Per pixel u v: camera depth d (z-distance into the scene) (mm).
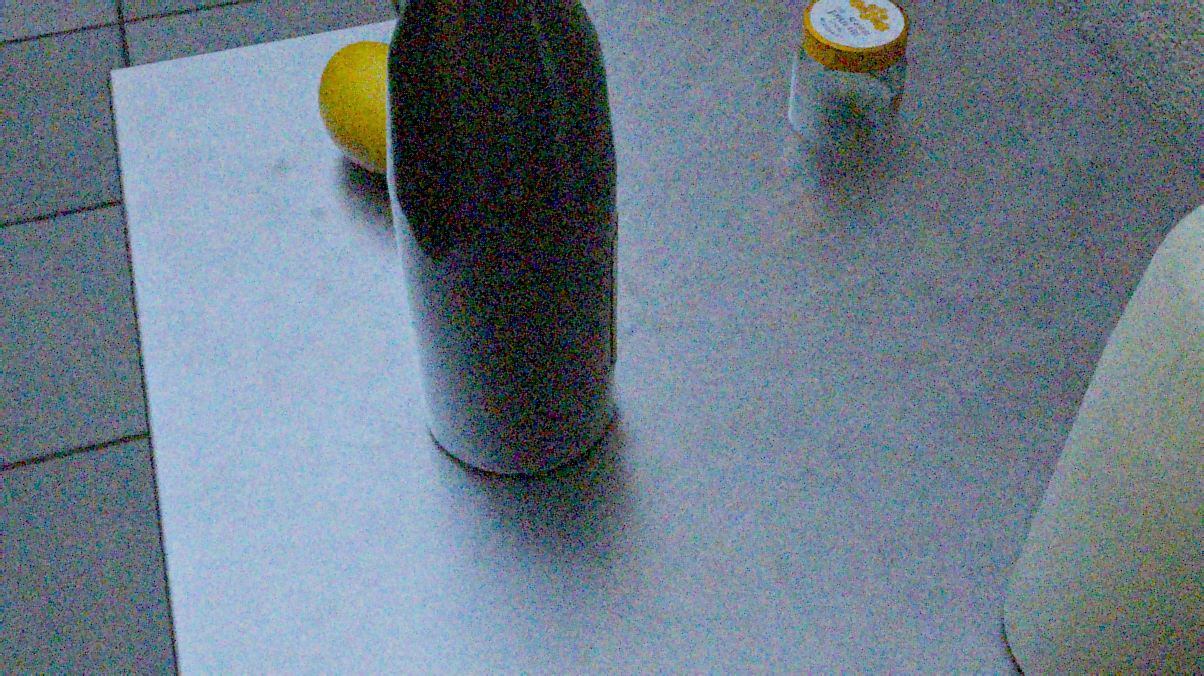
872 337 610
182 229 657
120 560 1481
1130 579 427
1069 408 584
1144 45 786
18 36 2083
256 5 2131
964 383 593
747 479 561
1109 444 411
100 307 1721
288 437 576
